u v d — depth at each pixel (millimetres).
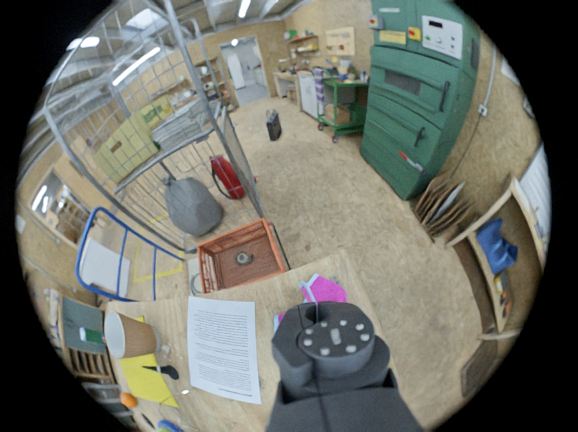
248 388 128
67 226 1649
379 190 1340
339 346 51
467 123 482
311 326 78
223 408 92
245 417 81
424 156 776
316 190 1465
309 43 1895
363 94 1649
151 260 1296
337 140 1865
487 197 481
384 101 904
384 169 1295
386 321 712
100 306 876
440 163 866
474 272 574
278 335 69
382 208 1224
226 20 1507
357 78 1507
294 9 1291
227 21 1583
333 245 1130
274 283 241
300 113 2646
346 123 1734
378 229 1124
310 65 2400
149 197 2019
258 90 4890
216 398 107
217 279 933
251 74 6006
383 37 475
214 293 241
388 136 1071
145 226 736
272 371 149
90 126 1214
